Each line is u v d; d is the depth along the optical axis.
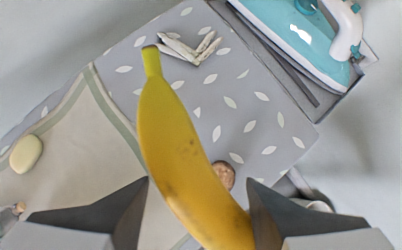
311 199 1.176
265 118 0.366
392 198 0.602
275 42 0.378
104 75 0.351
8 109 0.494
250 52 0.379
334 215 0.079
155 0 0.572
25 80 0.467
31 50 0.410
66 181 0.324
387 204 0.640
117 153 0.337
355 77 0.406
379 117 0.487
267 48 0.391
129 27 0.602
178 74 0.362
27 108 0.557
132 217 0.094
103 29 0.531
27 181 0.316
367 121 0.532
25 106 0.543
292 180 1.240
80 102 0.341
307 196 1.198
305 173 1.074
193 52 0.358
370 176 0.648
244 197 0.346
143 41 0.364
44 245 0.060
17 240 0.059
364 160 0.633
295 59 0.378
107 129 0.340
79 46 0.520
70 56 0.526
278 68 0.391
